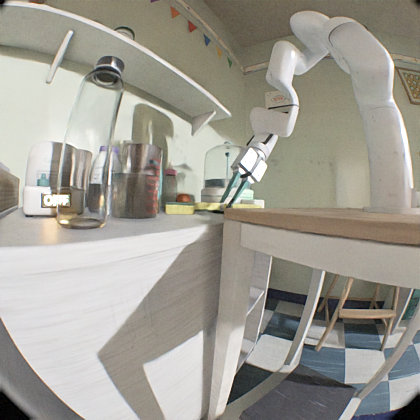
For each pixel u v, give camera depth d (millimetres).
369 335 527
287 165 1320
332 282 935
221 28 1145
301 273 1203
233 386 456
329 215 148
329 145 1106
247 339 738
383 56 99
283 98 1319
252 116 460
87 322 98
